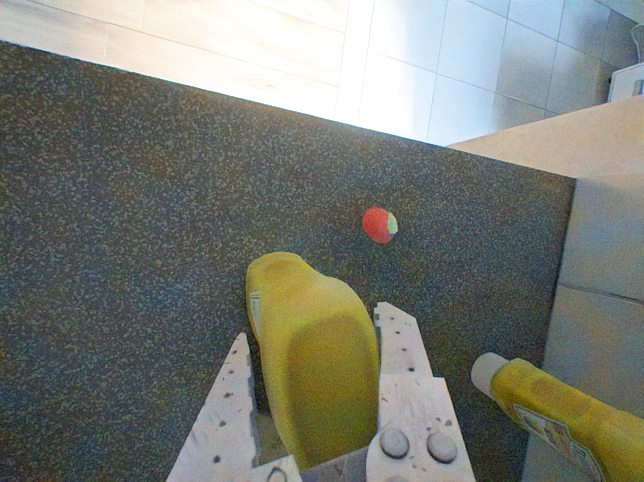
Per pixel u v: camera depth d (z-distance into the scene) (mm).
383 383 81
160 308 219
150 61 970
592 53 1572
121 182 204
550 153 375
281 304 107
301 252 248
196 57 1009
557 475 325
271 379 103
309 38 1118
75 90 191
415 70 1266
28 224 190
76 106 192
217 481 64
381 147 261
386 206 268
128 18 940
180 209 217
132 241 209
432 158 278
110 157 200
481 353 322
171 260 218
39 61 184
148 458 228
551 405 238
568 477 316
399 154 267
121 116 200
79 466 214
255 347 244
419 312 291
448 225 291
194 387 233
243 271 235
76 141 194
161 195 212
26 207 189
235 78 1054
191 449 78
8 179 185
